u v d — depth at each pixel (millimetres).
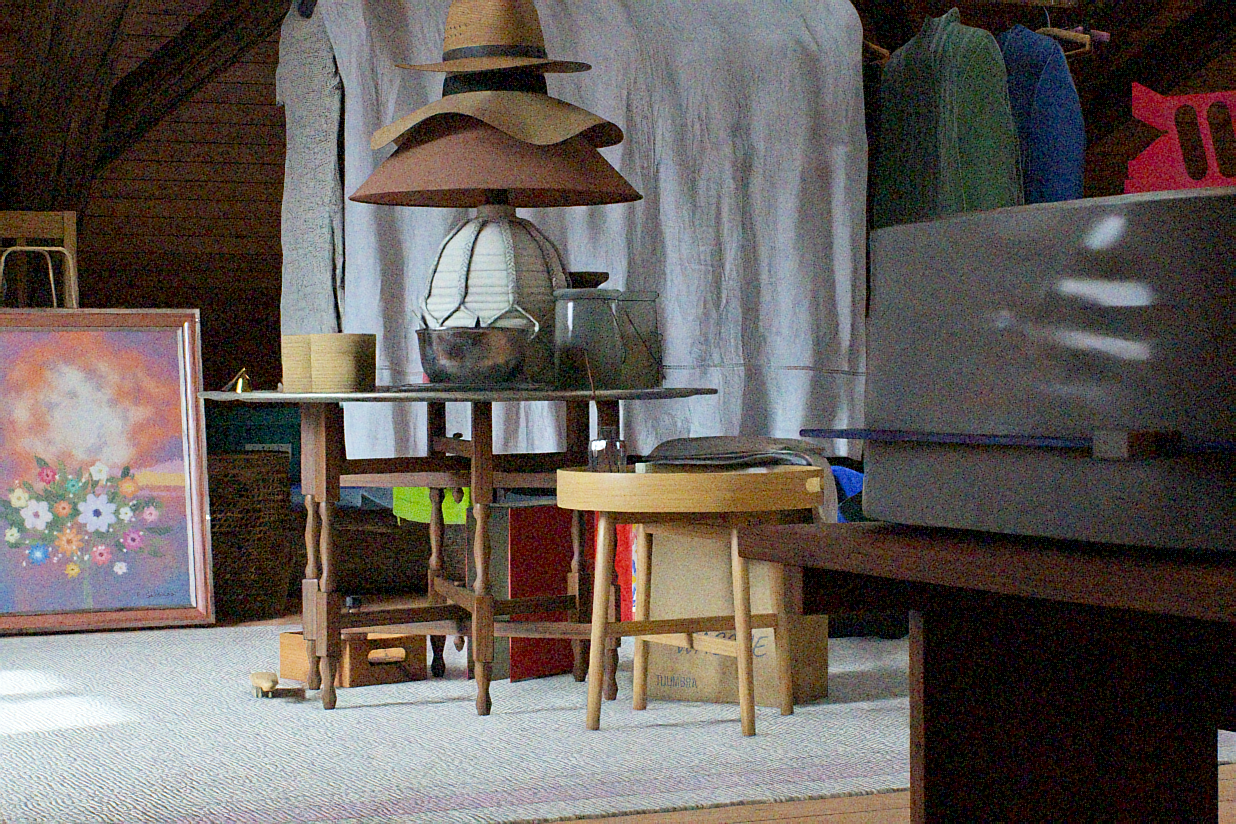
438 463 4532
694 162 6252
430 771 3698
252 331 8637
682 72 6263
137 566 5854
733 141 6299
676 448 4430
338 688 4681
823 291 6453
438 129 4373
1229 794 3491
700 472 4398
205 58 6713
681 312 6245
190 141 7658
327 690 4381
